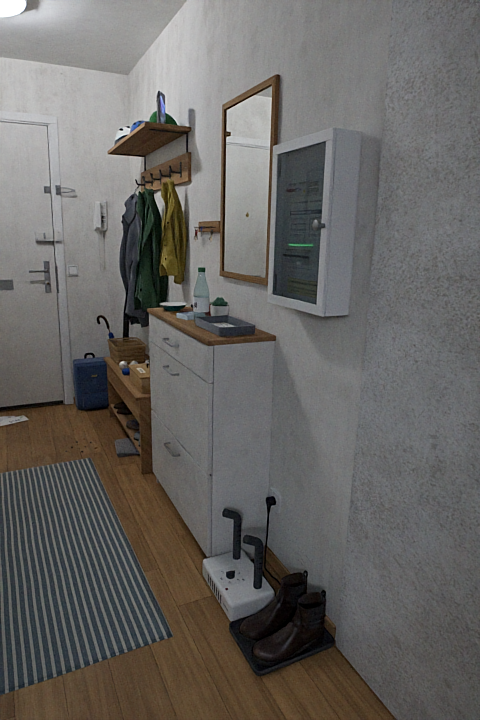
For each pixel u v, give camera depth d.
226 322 2.008
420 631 1.208
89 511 2.322
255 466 1.903
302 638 1.532
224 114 1.994
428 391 1.124
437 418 1.106
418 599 1.207
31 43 2.840
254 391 1.818
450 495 1.089
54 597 1.756
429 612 1.175
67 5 2.353
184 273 2.662
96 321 3.741
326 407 1.541
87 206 3.515
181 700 1.374
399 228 1.161
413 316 1.146
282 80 1.602
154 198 2.834
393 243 1.184
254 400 1.827
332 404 1.510
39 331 3.576
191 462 1.980
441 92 1.011
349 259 1.353
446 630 1.128
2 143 3.186
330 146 1.251
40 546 2.046
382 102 1.198
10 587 1.797
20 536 2.109
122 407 3.408
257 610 1.694
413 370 1.161
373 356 1.288
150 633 1.608
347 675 1.468
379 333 1.259
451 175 1.011
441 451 1.103
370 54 1.218
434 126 1.037
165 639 1.590
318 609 1.529
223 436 1.806
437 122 1.029
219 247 2.198
